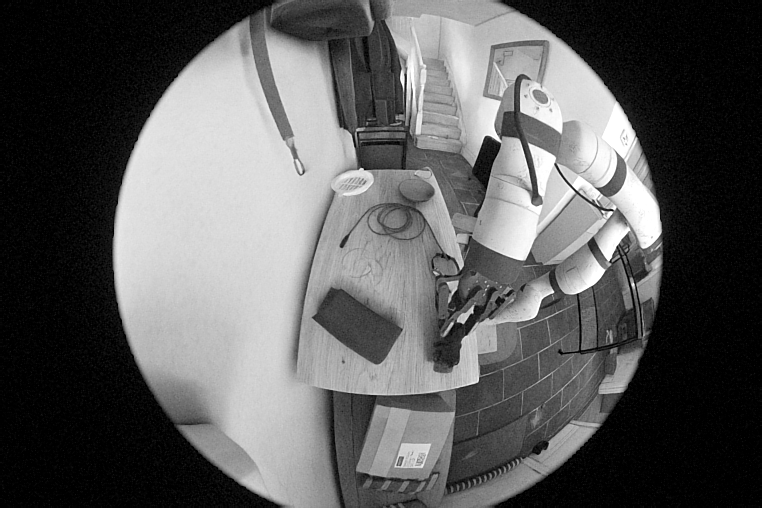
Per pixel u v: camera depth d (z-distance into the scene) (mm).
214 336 82
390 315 268
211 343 74
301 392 217
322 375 204
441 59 1583
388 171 525
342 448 207
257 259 177
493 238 128
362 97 419
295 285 283
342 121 452
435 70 1720
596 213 367
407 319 264
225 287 114
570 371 434
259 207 175
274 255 219
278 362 184
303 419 179
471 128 1717
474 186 1636
